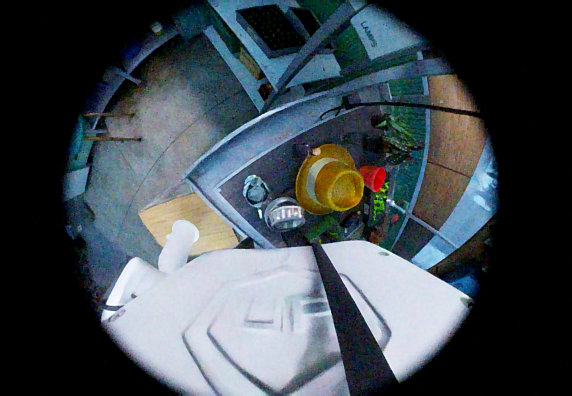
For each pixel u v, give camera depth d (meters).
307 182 0.353
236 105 0.745
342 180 0.281
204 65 0.444
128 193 0.615
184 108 0.589
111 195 0.481
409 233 0.542
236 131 0.202
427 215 0.353
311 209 0.415
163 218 0.320
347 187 0.287
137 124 0.425
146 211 0.277
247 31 0.146
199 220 0.382
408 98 0.198
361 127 0.333
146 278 0.115
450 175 0.162
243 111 0.791
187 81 0.470
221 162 0.265
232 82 0.625
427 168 0.276
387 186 0.463
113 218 0.557
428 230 0.360
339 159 0.364
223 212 0.328
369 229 0.660
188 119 0.652
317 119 0.287
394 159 0.254
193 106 0.615
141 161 0.594
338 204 0.316
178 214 0.340
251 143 0.269
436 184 0.251
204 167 0.255
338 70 0.331
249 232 0.393
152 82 0.305
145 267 0.129
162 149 0.661
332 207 0.306
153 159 0.653
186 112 0.615
